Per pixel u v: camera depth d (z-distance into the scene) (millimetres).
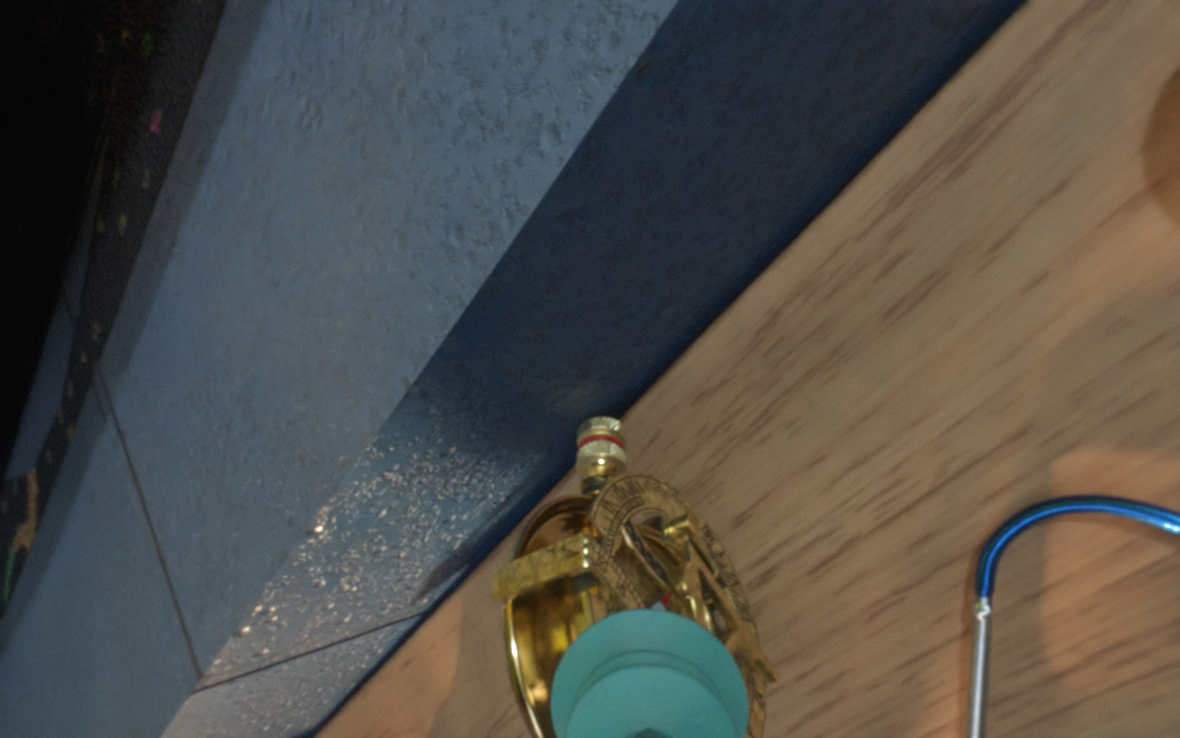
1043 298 152
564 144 120
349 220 162
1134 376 143
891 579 174
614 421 216
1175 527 136
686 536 179
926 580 168
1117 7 144
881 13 135
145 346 241
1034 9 152
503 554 261
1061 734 152
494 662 266
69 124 288
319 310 171
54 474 310
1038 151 152
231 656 217
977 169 160
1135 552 144
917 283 168
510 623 153
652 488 183
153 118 230
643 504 176
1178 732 142
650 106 120
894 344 172
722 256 180
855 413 178
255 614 202
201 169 210
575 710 106
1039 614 154
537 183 124
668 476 214
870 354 175
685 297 187
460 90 137
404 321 150
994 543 154
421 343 147
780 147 153
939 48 156
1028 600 155
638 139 125
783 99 140
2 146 357
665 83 118
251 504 196
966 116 161
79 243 282
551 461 233
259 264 189
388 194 152
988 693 158
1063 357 150
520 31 126
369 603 247
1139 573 143
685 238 162
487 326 147
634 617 117
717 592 177
